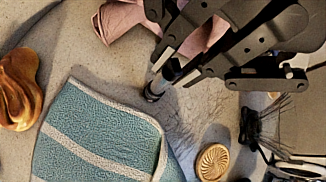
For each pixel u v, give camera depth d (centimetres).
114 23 15.4
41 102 12.3
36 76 13.3
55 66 14.6
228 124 20.9
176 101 18.9
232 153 19.9
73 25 16.7
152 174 15.1
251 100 24.4
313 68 49.6
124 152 14.8
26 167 9.6
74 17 17.1
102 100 15.4
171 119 18.1
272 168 83.9
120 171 14.0
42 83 13.5
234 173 19.1
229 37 6.0
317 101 38.6
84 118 14.3
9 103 8.0
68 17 16.7
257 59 6.8
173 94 19.0
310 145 33.2
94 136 14.2
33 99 11.0
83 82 15.6
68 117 13.6
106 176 13.2
